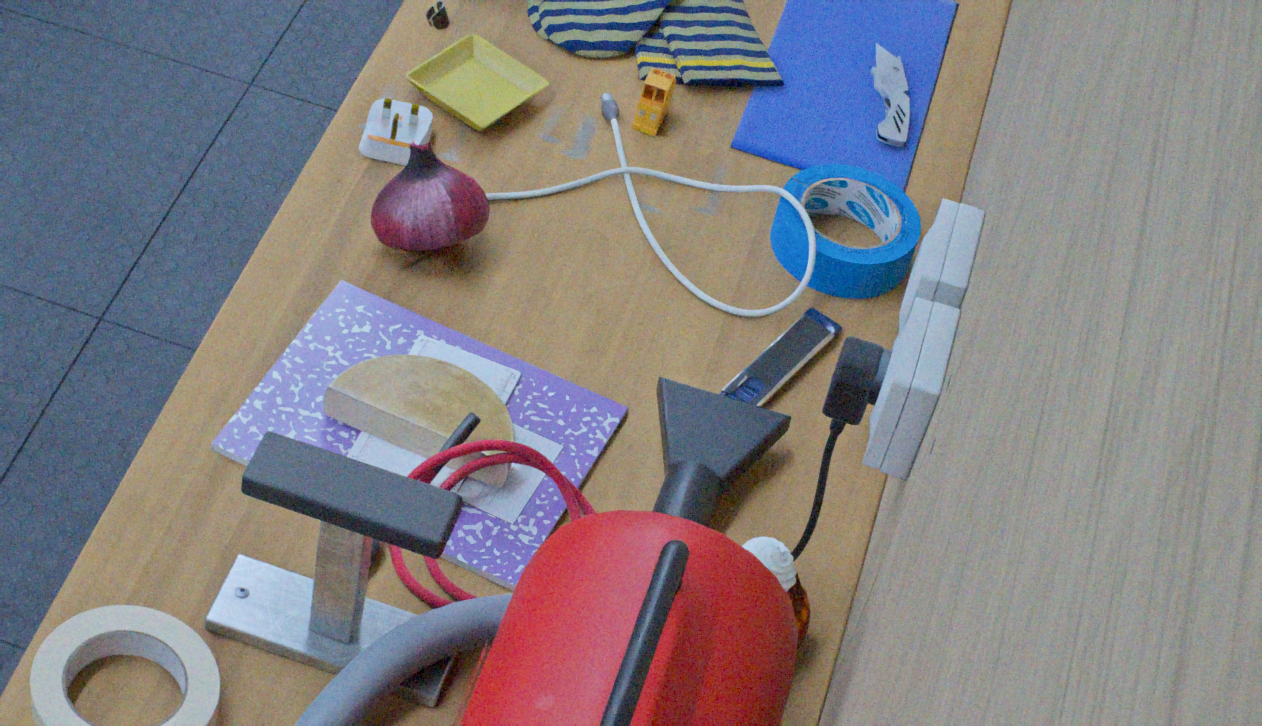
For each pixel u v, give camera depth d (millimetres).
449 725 1516
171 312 2954
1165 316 607
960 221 1539
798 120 1988
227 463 1633
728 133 1966
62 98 3191
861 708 1233
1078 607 597
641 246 1854
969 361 1274
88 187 3081
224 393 1676
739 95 2003
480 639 1530
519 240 1835
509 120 1930
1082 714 535
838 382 1473
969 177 1944
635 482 1686
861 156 1970
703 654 1353
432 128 1908
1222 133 604
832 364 1801
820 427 1754
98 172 3103
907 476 1481
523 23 2020
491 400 1667
